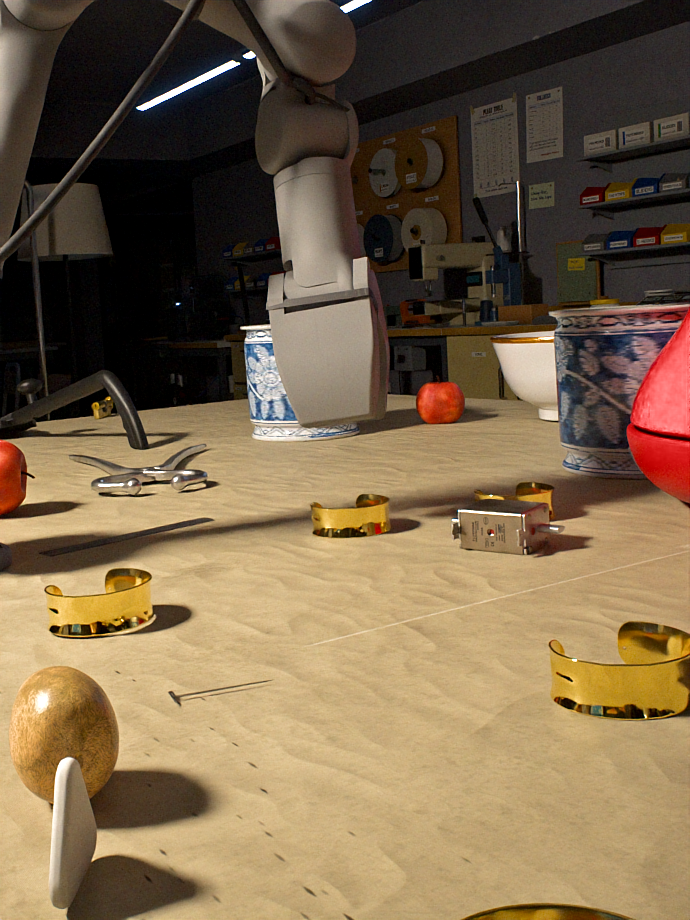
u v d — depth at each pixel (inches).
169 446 57.07
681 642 18.18
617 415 37.96
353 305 31.51
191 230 535.43
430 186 202.41
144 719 18.11
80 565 30.19
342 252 32.37
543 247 181.82
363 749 16.32
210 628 23.18
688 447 29.38
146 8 173.47
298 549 30.39
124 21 180.15
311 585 26.29
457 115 197.35
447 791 14.75
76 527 35.93
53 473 49.36
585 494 35.88
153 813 14.65
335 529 31.52
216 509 37.66
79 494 42.81
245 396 227.67
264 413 56.17
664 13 148.24
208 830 14.07
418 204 207.57
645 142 154.43
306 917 11.80
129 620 23.29
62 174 356.50
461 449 48.93
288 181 33.08
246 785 15.34
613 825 13.51
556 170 177.73
